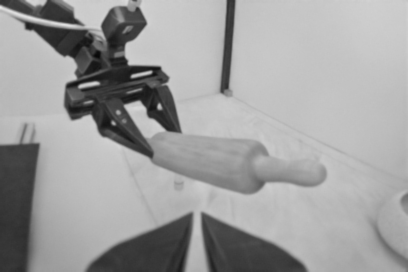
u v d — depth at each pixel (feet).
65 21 0.985
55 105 2.094
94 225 0.908
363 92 1.609
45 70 2.045
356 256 0.690
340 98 1.788
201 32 3.035
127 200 1.151
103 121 0.753
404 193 0.828
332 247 0.778
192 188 1.325
